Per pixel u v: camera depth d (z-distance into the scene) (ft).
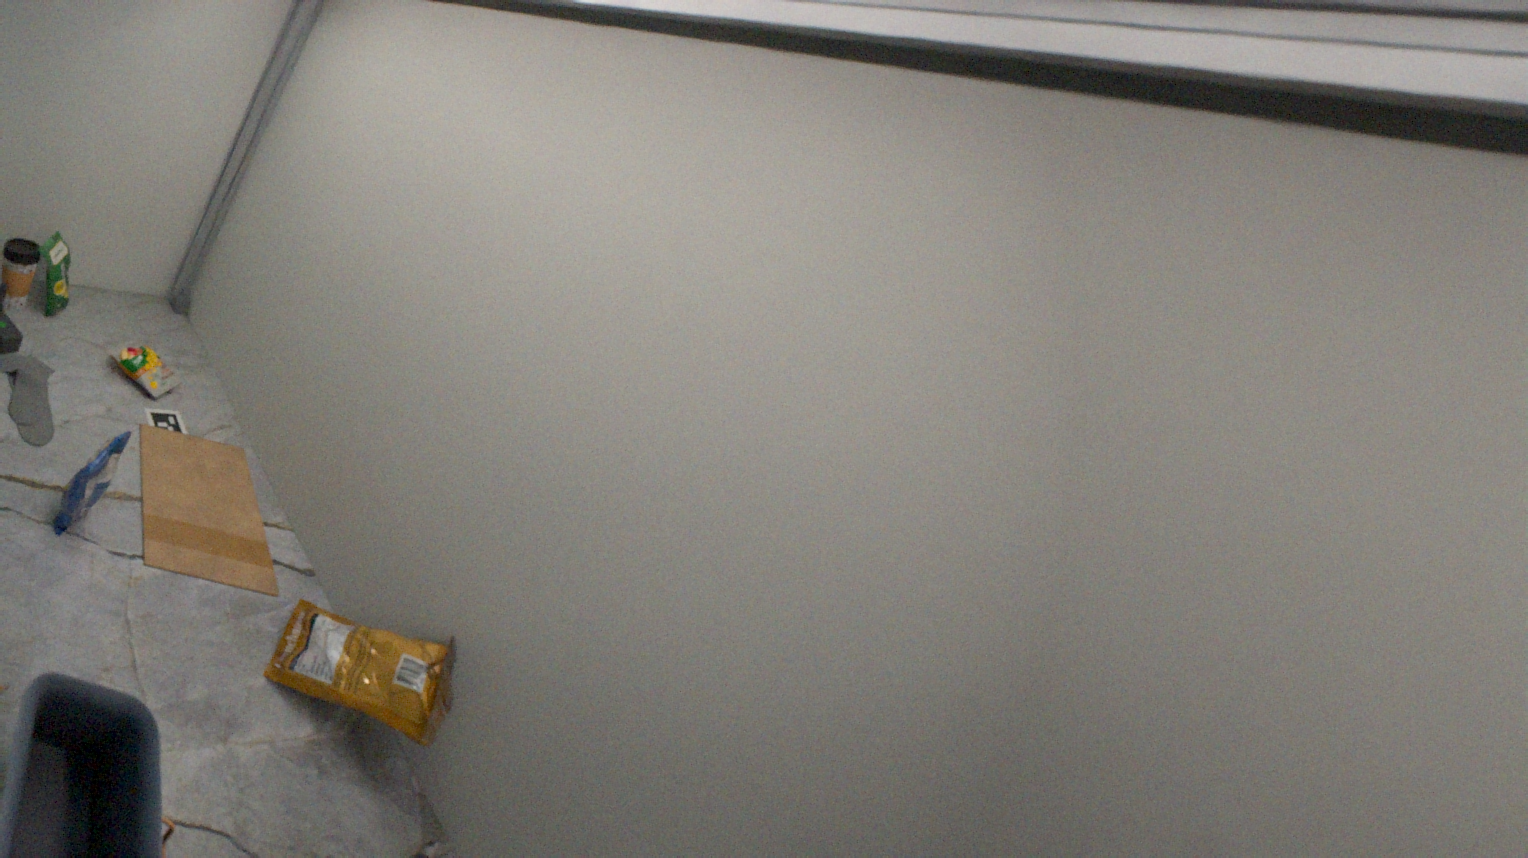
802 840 1.054
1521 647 0.590
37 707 1.538
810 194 1.125
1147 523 0.780
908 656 0.959
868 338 1.035
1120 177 0.822
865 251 1.049
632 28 1.467
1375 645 0.650
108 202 3.756
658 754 1.271
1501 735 0.595
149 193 3.720
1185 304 0.769
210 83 3.227
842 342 1.065
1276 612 0.700
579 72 1.587
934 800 0.921
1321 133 0.701
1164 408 0.776
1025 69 0.905
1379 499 0.655
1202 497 0.747
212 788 1.744
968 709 0.899
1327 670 0.671
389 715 1.714
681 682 1.245
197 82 3.220
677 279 1.322
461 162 1.945
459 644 1.775
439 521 1.891
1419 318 0.645
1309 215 0.703
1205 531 0.743
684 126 1.338
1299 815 0.678
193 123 3.392
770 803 1.098
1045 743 0.835
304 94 2.942
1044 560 0.850
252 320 3.241
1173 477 0.766
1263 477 0.714
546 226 1.636
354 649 1.918
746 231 1.212
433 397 1.963
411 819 1.778
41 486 2.594
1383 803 0.640
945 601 0.930
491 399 1.751
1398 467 0.648
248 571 2.408
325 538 2.443
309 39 2.947
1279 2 0.683
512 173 1.756
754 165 1.210
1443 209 0.639
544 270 1.629
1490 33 0.594
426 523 1.941
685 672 1.240
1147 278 0.796
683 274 1.312
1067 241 0.857
